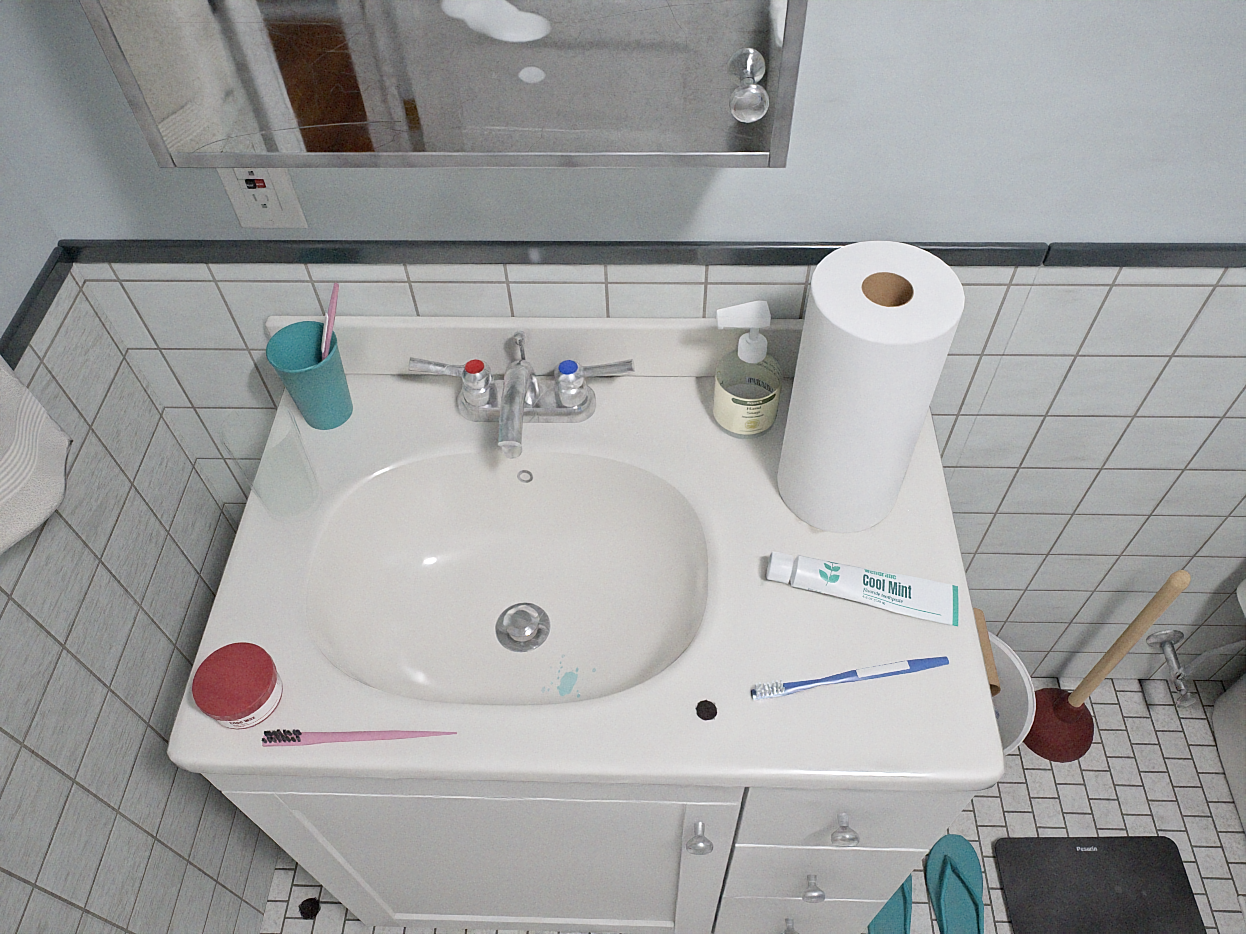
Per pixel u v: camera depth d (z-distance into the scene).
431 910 1.401
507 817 1.033
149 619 1.200
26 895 0.971
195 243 1.008
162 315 1.099
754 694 0.881
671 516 1.063
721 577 0.965
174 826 1.269
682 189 0.945
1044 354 1.105
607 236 0.995
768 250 0.988
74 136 0.918
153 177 0.953
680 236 0.992
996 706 1.597
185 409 1.233
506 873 1.220
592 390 1.101
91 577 1.076
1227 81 0.837
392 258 1.012
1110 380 1.136
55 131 0.914
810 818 0.977
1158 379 1.132
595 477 1.088
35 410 0.842
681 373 1.122
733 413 1.039
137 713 1.175
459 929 1.545
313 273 1.040
